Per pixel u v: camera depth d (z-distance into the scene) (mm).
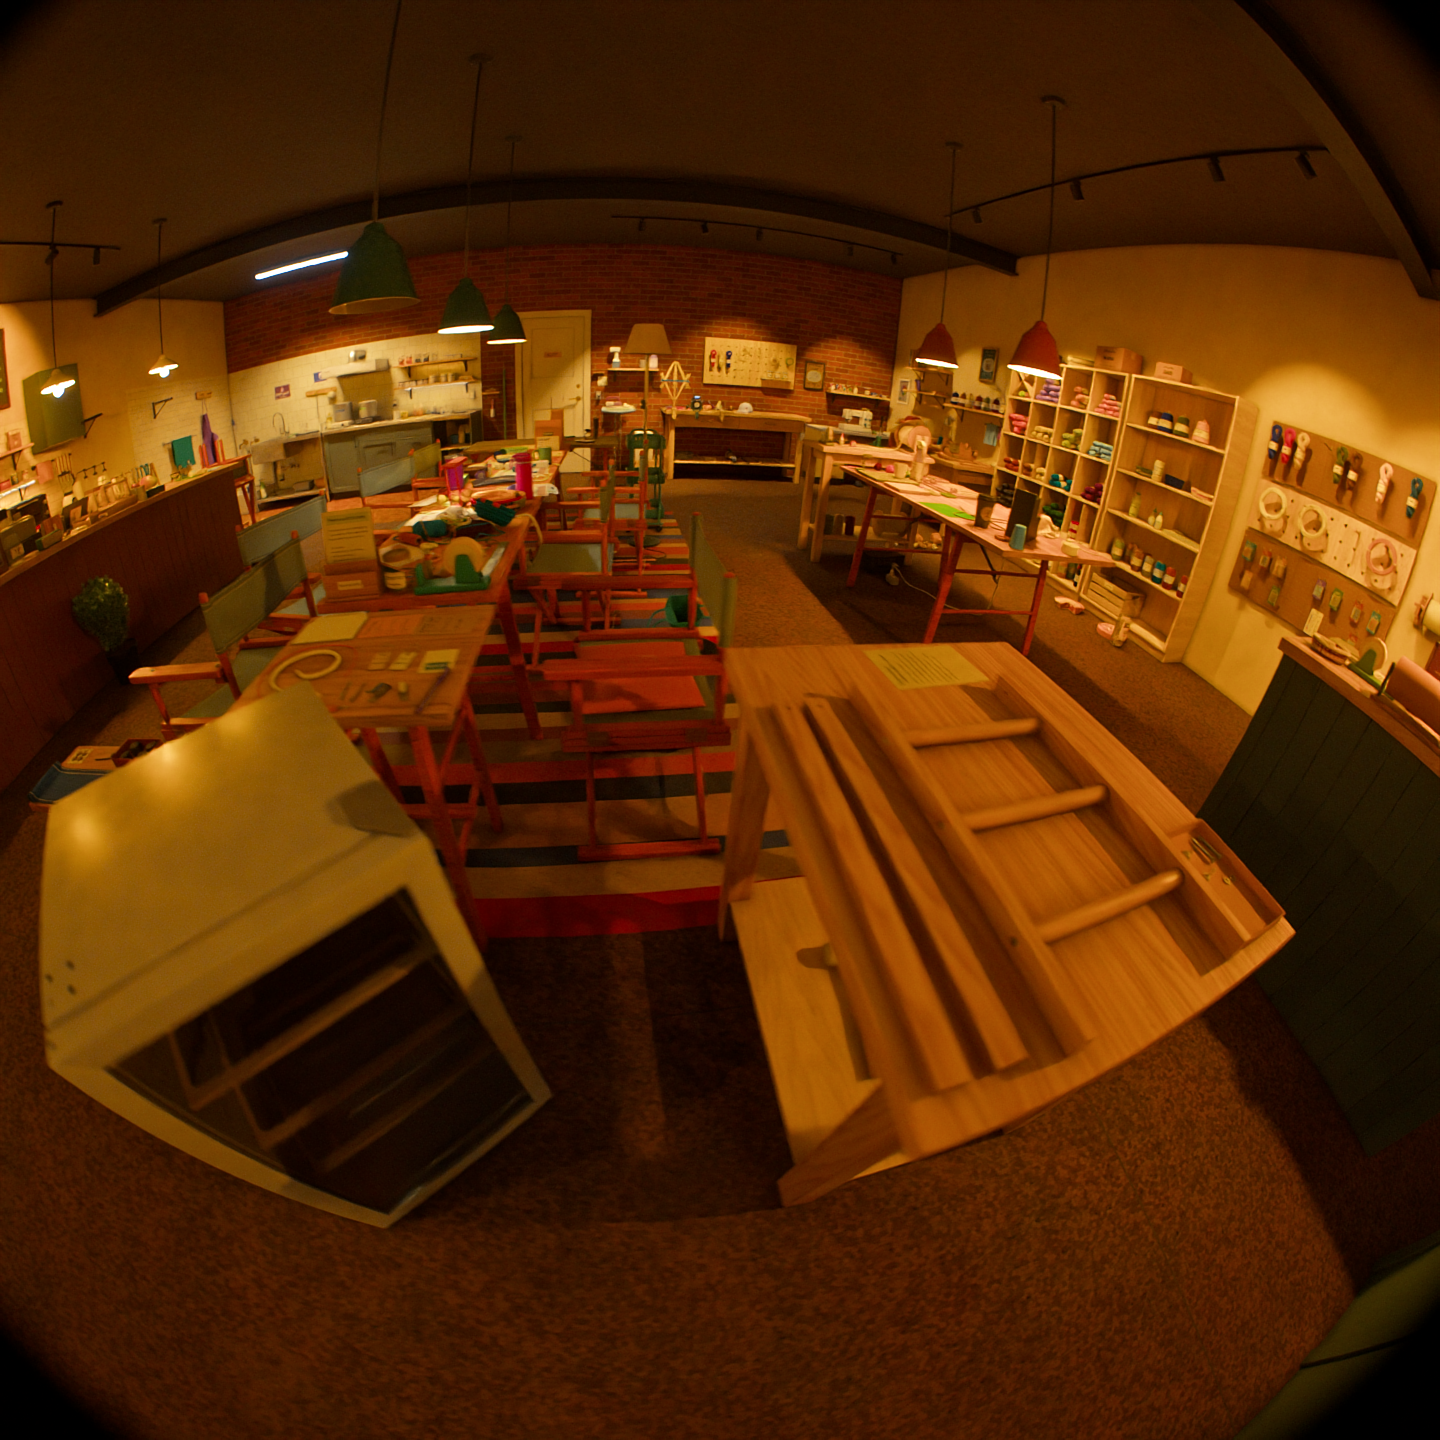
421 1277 543
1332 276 1194
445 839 1059
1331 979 755
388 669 981
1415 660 1266
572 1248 660
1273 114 577
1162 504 3017
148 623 2439
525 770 1856
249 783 519
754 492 6047
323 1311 409
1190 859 546
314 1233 547
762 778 1039
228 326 4567
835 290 5950
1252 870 1130
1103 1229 590
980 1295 540
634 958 1271
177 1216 431
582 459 6683
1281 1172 507
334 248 3802
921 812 644
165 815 447
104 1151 448
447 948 563
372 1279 507
